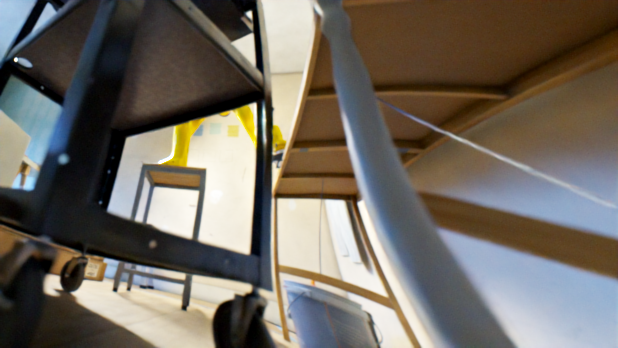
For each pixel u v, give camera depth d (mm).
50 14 3665
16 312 251
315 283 1904
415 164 1074
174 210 2755
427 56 693
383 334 1495
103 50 467
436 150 966
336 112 978
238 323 466
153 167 1722
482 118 768
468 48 646
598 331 690
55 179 338
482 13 576
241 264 462
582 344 722
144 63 886
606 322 674
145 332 570
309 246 2061
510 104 706
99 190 1093
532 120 705
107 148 1199
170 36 779
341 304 1017
